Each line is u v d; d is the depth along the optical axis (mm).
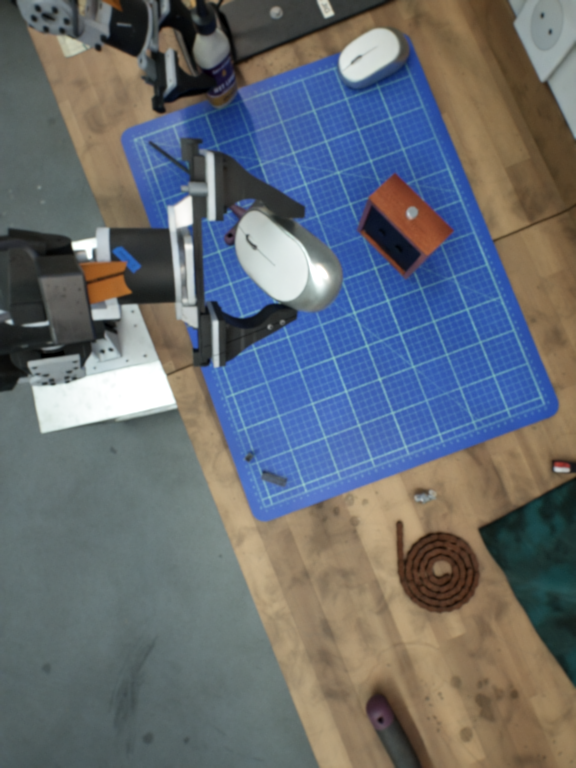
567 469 568
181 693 1439
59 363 419
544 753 566
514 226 612
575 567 571
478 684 572
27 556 1475
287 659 577
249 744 1426
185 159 293
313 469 591
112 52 637
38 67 1590
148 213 617
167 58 508
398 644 577
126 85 633
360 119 622
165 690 1440
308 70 628
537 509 584
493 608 578
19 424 1505
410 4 636
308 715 572
